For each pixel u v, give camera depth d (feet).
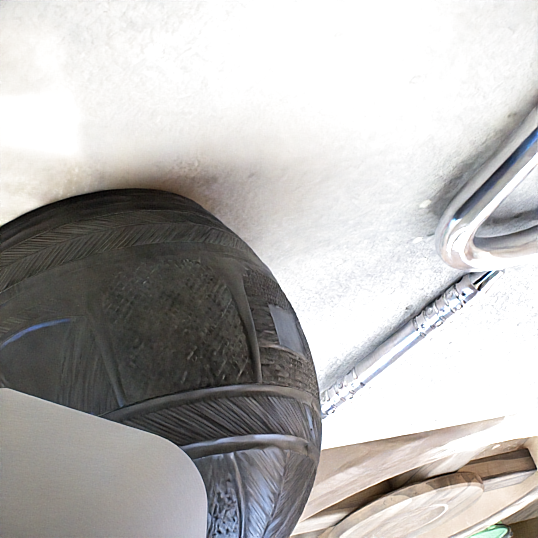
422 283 1.371
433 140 1.102
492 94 1.067
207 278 0.926
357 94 0.994
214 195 1.053
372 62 0.961
